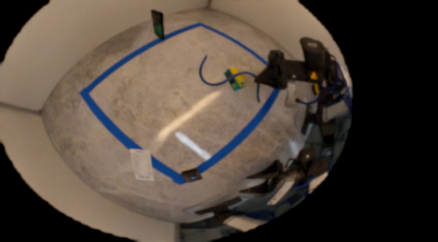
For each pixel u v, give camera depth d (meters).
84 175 0.258
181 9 0.435
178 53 0.359
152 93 0.328
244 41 0.379
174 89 0.329
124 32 0.403
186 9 0.450
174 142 0.296
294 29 0.171
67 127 0.307
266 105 0.311
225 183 0.253
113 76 0.345
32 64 0.137
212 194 0.241
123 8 0.252
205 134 0.299
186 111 0.314
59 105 0.328
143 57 0.358
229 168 0.269
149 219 0.163
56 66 0.282
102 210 0.107
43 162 0.133
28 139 0.130
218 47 0.365
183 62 0.349
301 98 0.312
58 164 0.215
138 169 0.275
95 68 0.357
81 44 0.306
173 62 0.350
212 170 0.271
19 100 0.130
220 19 0.427
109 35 0.377
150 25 0.409
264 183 0.145
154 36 0.384
